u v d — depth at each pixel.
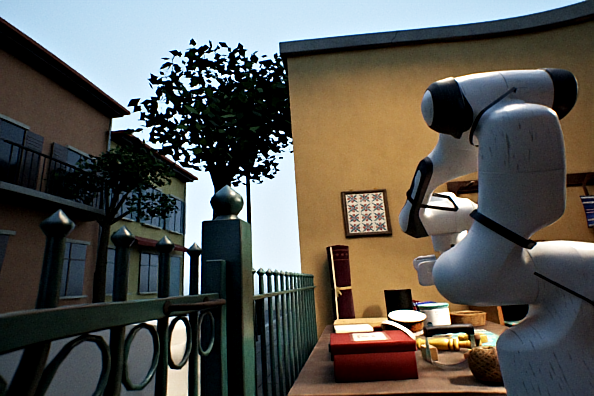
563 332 0.491
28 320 0.271
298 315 1.585
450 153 0.722
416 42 2.798
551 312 0.513
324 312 2.336
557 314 0.505
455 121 0.555
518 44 2.730
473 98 0.540
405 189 2.507
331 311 2.333
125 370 0.387
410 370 0.783
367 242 2.432
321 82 2.809
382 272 2.368
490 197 0.523
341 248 2.281
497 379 0.715
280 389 1.125
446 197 0.894
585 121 2.511
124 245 0.407
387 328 1.195
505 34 2.749
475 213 0.550
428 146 2.577
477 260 0.530
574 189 2.389
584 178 2.350
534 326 0.523
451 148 0.715
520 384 0.502
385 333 0.918
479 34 2.738
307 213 2.530
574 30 2.710
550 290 0.512
